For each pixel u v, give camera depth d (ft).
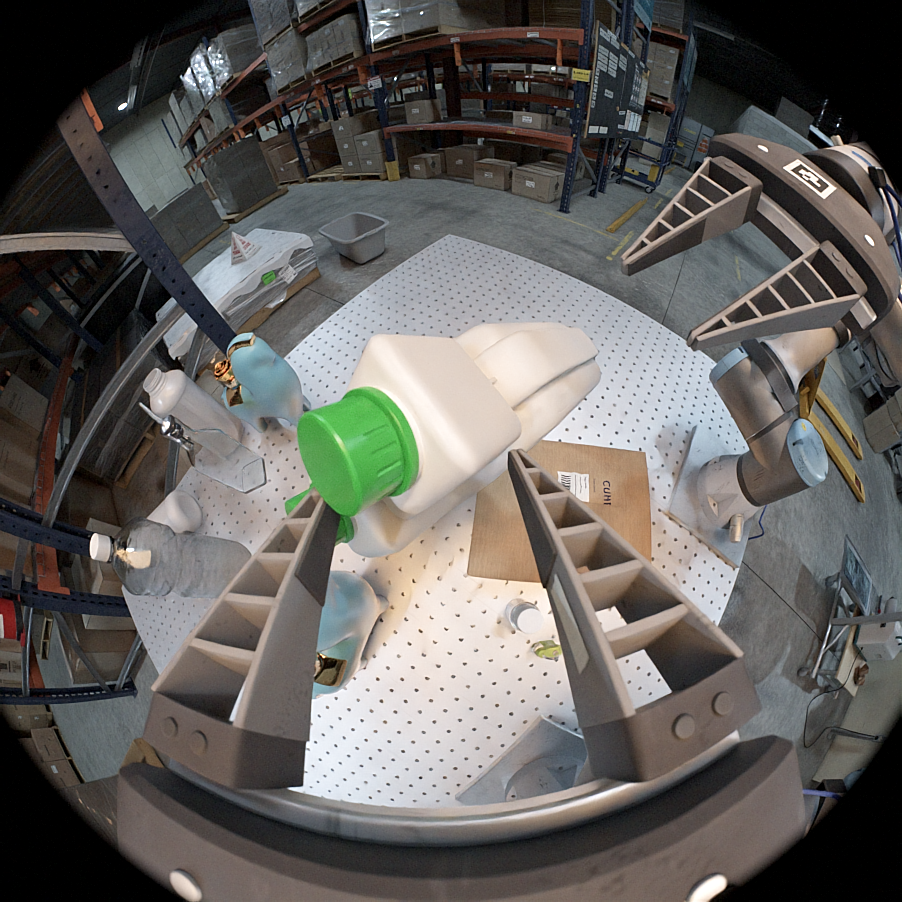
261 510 1.417
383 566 1.279
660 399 1.518
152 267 1.305
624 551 0.190
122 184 0.589
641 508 1.274
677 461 1.365
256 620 0.188
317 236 7.521
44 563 1.150
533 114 4.740
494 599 1.192
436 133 8.687
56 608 1.064
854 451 3.192
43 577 1.031
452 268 2.097
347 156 9.063
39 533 0.920
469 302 1.906
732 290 5.694
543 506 0.242
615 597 0.197
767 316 0.181
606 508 1.269
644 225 7.090
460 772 0.853
